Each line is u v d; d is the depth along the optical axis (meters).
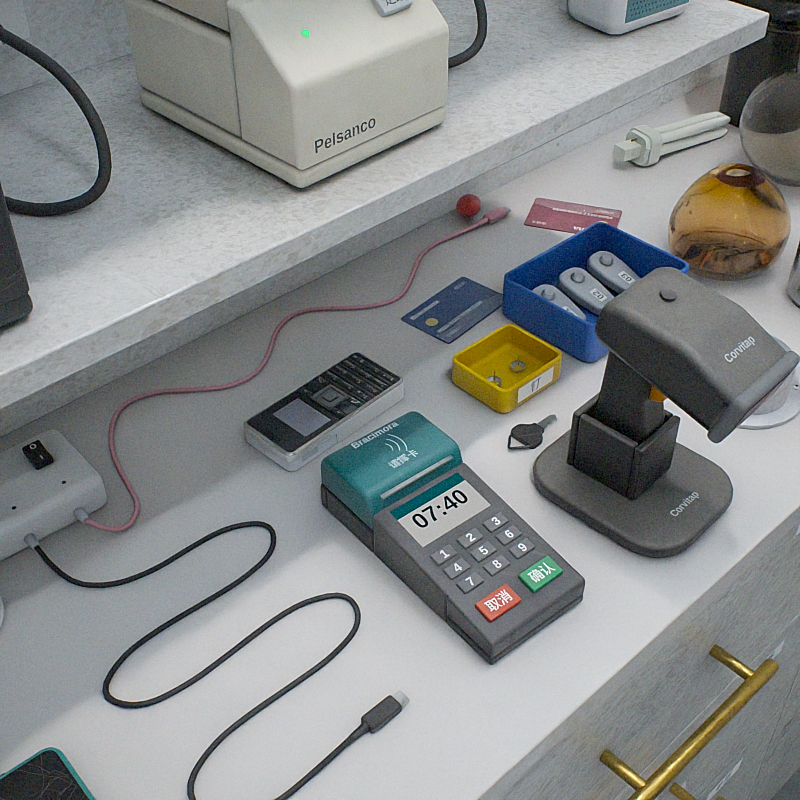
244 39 0.555
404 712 0.630
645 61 0.718
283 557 0.721
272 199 0.584
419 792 0.592
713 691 0.873
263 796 0.591
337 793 0.592
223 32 0.576
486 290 0.954
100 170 0.564
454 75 0.703
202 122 0.623
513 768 0.606
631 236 0.947
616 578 0.705
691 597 0.693
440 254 1.000
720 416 0.633
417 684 0.645
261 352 0.890
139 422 0.825
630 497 0.736
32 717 0.629
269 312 0.932
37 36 0.686
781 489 0.766
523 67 0.712
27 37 0.647
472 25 0.767
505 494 0.764
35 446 0.747
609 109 0.698
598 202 1.069
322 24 0.566
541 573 0.674
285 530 0.739
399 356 0.884
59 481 0.732
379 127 0.604
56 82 0.699
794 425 0.817
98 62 0.724
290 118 0.558
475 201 1.026
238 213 0.574
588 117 0.686
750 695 0.775
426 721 0.625
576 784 0.733
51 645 0.668
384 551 0.706
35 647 0.667
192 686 0.645
